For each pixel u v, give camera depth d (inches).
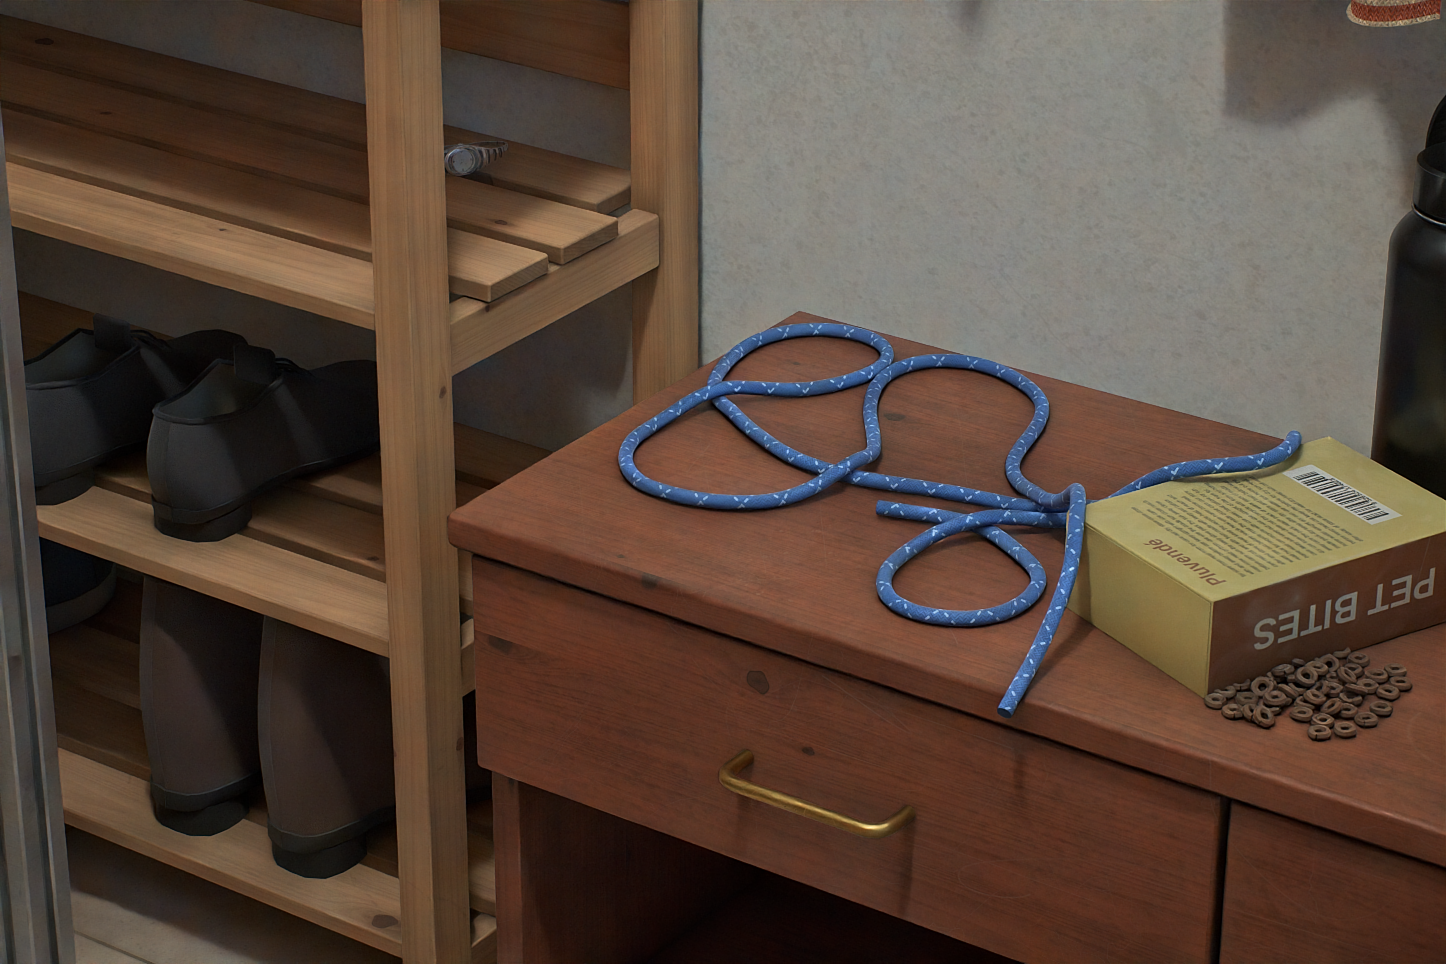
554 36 97.53
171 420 96.28
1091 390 91.80
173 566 96.45
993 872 79.97
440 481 90.60
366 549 97.30
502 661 86.44
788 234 96.74
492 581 85.67
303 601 94.58
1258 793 74.73
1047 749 77.85
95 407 99.82
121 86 104.09
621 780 85.58
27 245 114.33
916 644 79.54
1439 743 75.63
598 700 85.07
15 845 88.39
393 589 91.61
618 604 83.63
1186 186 89.10
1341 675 77.67
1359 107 85.59
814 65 94.26
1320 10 85.27
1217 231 89.06
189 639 98.73
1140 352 91.63
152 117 101.27
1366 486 81.30
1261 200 88.03
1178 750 75.61
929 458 88.15
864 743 80.79
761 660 81.67
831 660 80.13
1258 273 88.81
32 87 103.51
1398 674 78.08
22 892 88.92
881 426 89.82
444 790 94.15
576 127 99.64
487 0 98.43
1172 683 77.95
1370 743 75.62
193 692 99.34
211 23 106.22
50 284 114.37
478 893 98.74
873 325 96.20
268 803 99.00
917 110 92.90
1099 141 90.08
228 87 103.53
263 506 99.67
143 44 108.15
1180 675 77.87
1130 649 79.29
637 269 95.92
